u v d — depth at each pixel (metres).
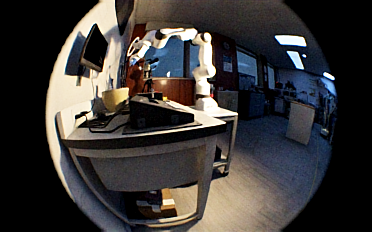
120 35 0.855
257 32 1.855
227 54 2.826
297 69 3.182
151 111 0.277
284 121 2.852
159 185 0.378
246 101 2.953
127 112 0.264
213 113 0.873
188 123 0.320
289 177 0.668
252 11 0.978
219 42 2.637
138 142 0.239
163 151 0.296
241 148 1.586
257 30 1.744
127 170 0.312
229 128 2.485
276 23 0.946
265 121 2.945
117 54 1.002
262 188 0.718
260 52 3.342
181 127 0.293
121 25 0.643
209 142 0.350
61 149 0.084
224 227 0.390
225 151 1.544
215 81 2.841
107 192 0.374
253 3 0.667
